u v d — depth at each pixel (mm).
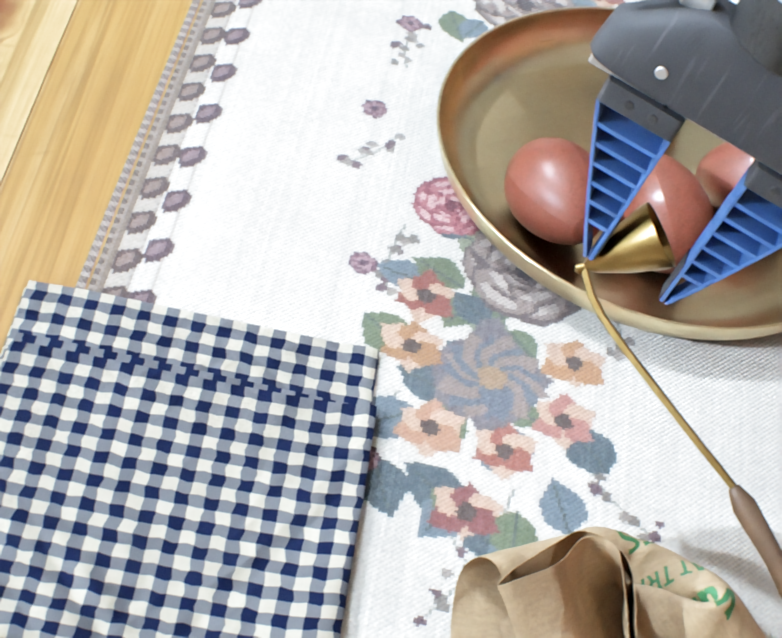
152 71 996
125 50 1006
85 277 867
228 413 816
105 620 719
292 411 824
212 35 1029
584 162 911
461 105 1009
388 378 857
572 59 1072
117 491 771
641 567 775
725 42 631
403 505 802
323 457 807
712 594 750
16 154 924
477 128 1005
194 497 777
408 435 833
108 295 858
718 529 826
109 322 845
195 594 739
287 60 1024
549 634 712
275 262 900
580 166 907
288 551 765
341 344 864
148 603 731
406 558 780
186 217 912
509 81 1043
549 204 902
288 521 777
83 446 785
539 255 937
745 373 907
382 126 996
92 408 802
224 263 893
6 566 730
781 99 637
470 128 1003
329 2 1075
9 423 787
